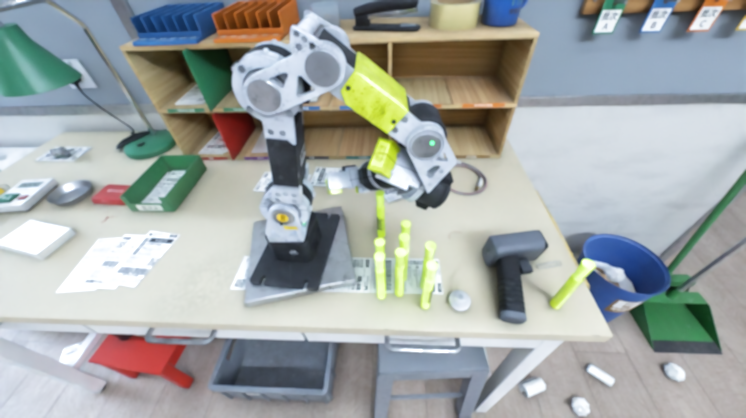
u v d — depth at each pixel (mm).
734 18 694
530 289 508
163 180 768
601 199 1120
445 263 554
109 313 507
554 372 1077
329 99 731
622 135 926
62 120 986
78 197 719
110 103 930
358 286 526
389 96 324
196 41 616
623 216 1178
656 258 1078
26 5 585
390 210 662
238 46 622
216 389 933
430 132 347
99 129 1005
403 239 445
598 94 836
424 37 592
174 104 748
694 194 1081
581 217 1194
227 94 780
